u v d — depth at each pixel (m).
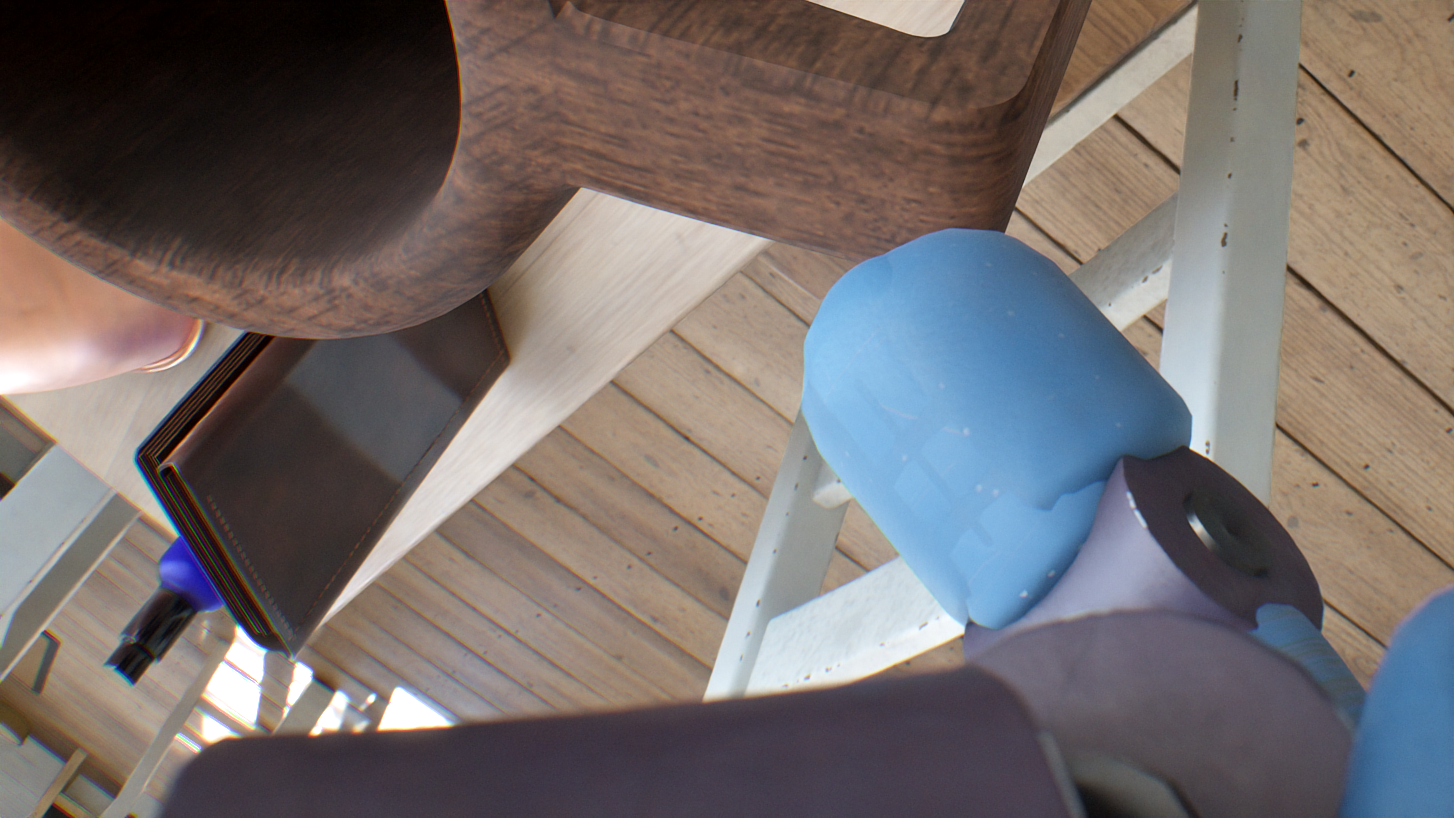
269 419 0.332
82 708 3.589
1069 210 1.372
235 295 0.145
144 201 0.151
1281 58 0.612
